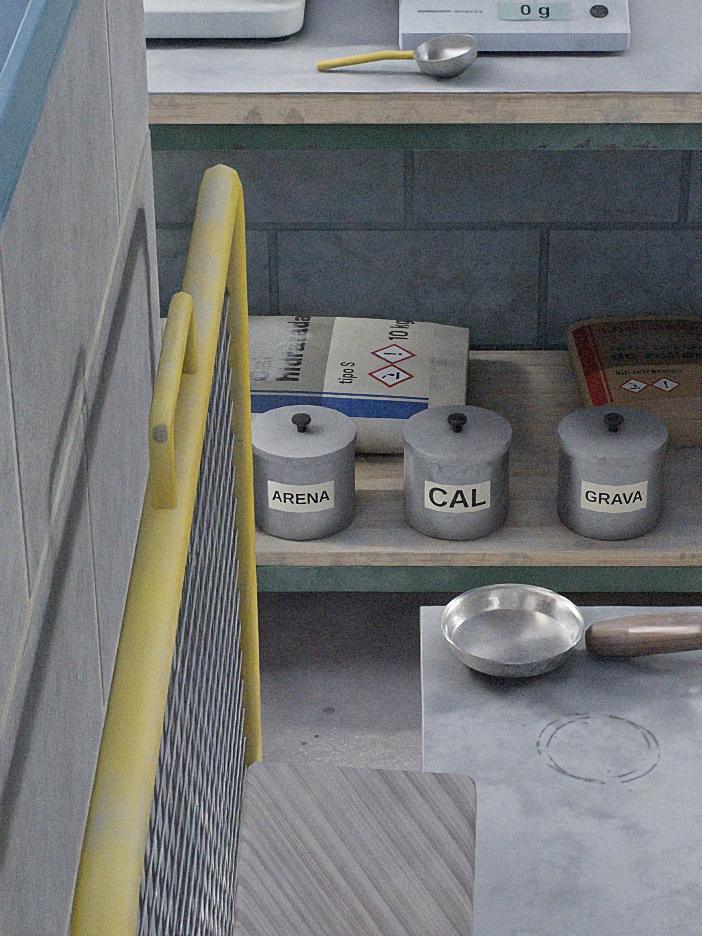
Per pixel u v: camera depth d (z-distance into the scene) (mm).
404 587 3130
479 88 2759
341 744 3117
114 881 920
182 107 2766
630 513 3100
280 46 2885
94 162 1294
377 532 3145
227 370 1618
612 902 1613
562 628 1878
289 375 3334
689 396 3328
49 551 1130
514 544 3116
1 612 989
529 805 1705
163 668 1051
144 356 1552
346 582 3127
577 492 3104
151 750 999
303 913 667
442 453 3065
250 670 1741
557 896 1619
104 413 1339
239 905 667
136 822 953
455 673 1847
